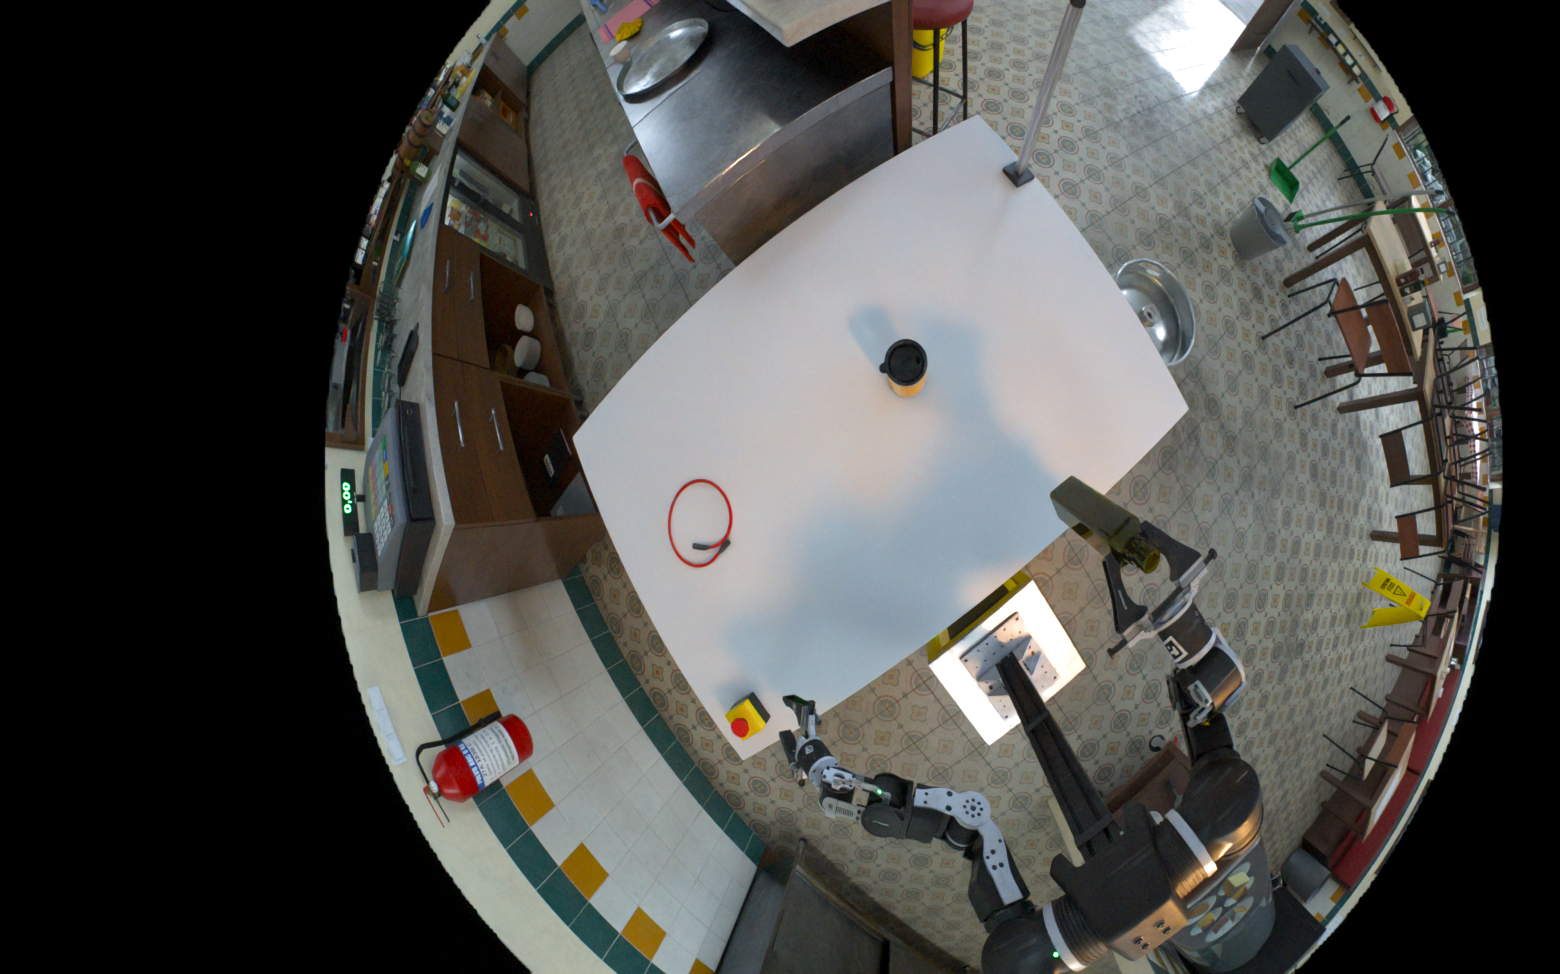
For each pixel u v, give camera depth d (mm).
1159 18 1577
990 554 745
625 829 858
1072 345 759
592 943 386
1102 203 1500
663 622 738
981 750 1419
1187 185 1510
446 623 611
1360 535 1445
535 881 391
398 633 372
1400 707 1160
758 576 743
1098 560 1446
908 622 740
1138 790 1260
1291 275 1416
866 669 737
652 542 744
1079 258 766
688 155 578
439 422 565
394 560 372
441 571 549
